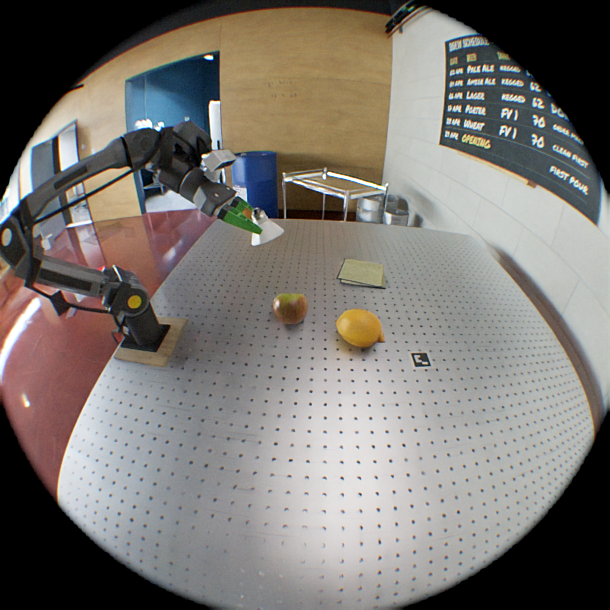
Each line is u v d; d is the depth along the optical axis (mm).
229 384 450
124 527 217
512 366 471
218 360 492
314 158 3269
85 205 4635
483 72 801
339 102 2766
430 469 325
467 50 821
